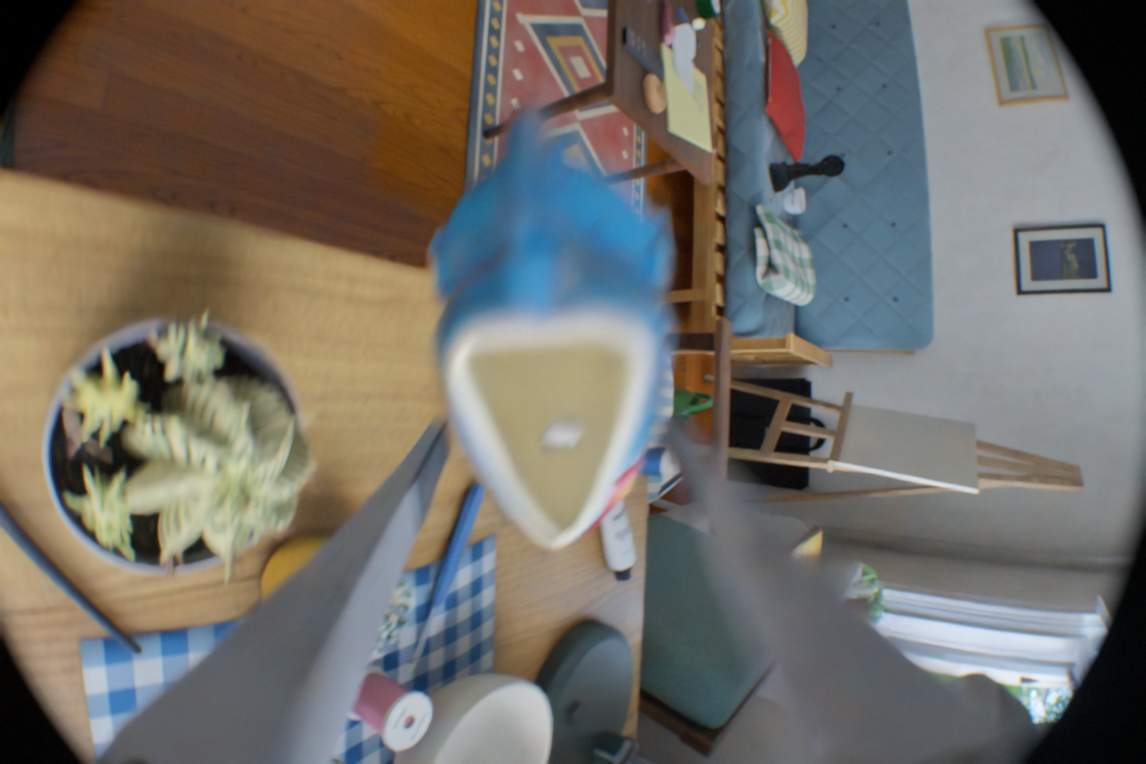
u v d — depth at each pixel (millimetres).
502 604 400
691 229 2522
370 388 309
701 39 1472
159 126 798
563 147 125
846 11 2275
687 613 818
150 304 217
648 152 2168
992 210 2142
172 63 804
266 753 50
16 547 173
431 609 343
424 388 340
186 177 840
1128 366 1781
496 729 370
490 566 388
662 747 931
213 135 871
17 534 168
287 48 968
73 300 193
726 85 2042
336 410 291
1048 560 1884
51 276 186
